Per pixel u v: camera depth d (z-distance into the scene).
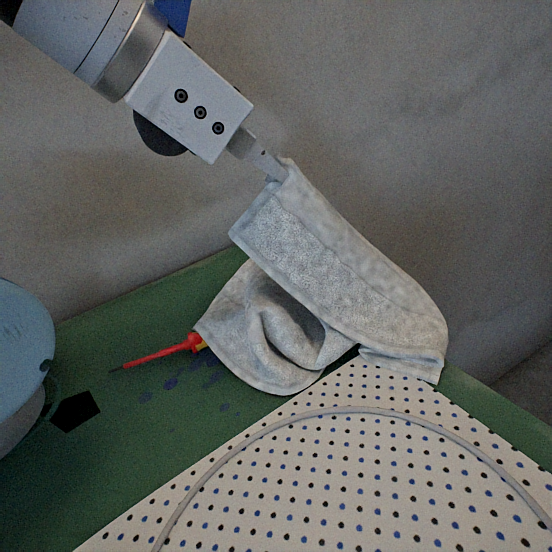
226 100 0.284
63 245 0.505
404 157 0.752
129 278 0.563
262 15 0.529
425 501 0.289
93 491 0.336
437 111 0.753
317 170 0.661
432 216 0.858
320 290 0.379
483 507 0.282
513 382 1.306
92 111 0.470
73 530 0.316
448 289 0.992
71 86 0.452
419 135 0.752
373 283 0.398
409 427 0.333
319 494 0.302
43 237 0.491
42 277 0.506
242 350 0.416
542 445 0.311
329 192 0.691
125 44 0.255
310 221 0.362
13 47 0.421
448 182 0.844
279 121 0.594
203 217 0.586
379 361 0.385
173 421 0.375
